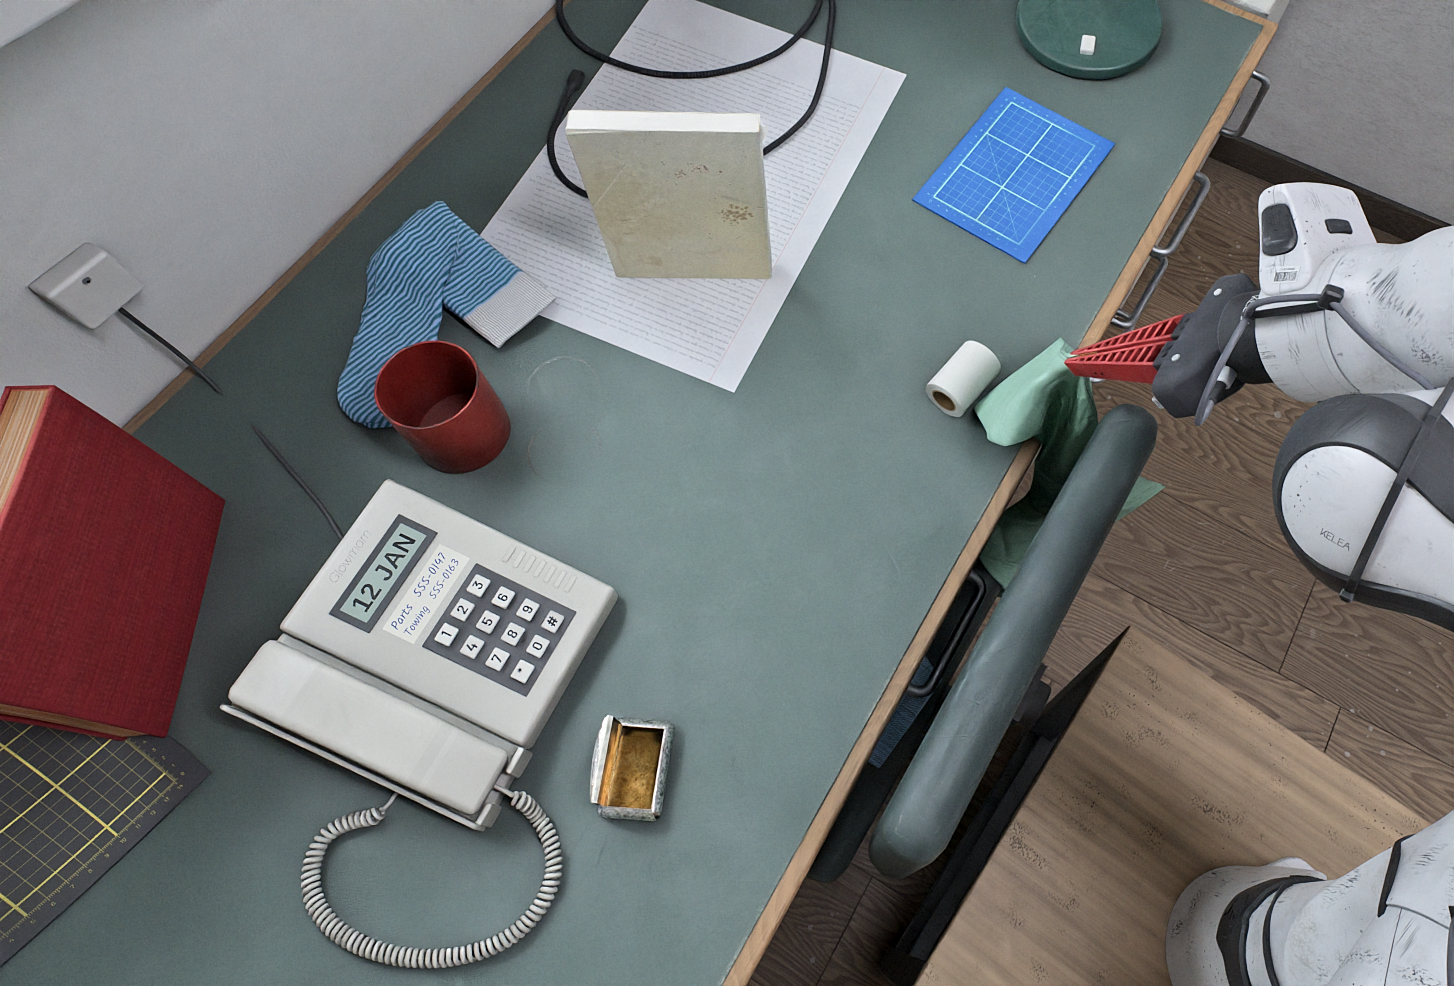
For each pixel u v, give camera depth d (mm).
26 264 796
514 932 749
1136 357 746
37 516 691
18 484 678
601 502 904
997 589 1188
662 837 789
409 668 795
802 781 810
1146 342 748
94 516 738
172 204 869
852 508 909
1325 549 502
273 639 845
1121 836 928
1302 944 694
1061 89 1128
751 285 1006
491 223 1027
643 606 865
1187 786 949
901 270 1020
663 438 933
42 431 697
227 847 779
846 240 1034
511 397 946
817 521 903
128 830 782
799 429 941
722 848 787
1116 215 1057
